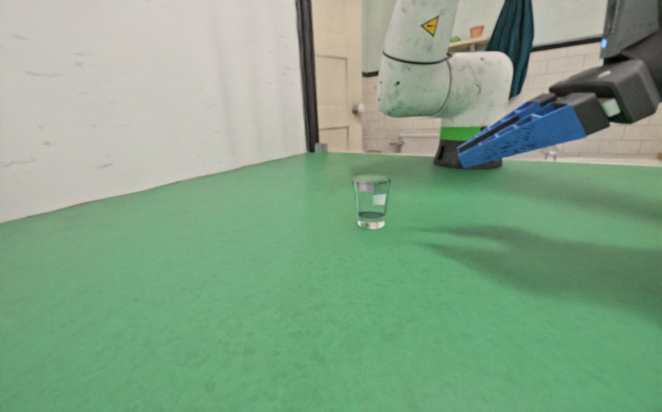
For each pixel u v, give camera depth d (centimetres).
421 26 43.1
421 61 46.4
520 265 22.4
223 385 13.7
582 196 37.6
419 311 17.9
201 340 16.6
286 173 65.3
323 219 34.9
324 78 129.7
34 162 43.4
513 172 53.1
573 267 21.7
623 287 19.0
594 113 16.3
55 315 19.7
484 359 14.3
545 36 143.7
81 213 43.5
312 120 95.9
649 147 131.7
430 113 56.1
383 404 12.4
